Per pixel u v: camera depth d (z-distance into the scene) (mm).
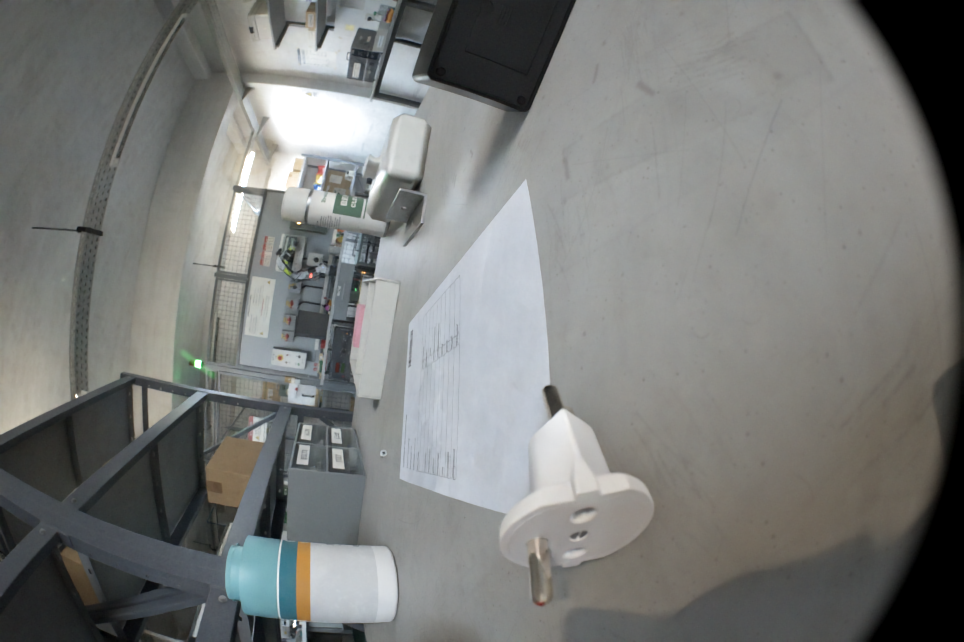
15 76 494
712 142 55
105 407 1154
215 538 4233
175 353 3078
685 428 61
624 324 87
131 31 1318
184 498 1274
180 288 3009
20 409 1170
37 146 973
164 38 1247
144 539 472
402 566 241
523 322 140
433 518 199
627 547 66
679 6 51
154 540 484
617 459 80
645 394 75
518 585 104
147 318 2919
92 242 1354
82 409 961
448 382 214
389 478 328
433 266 288
